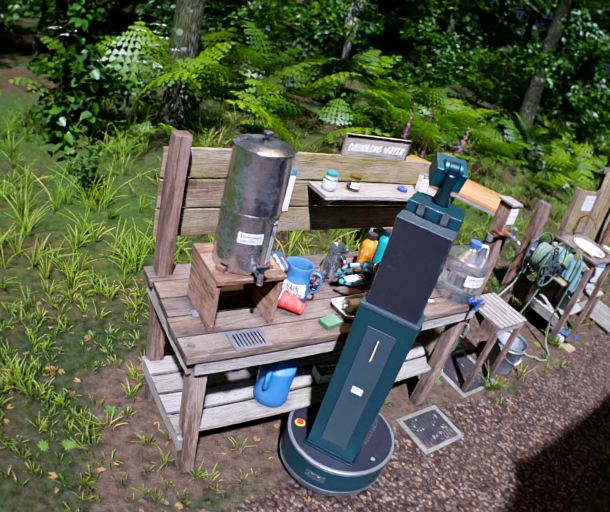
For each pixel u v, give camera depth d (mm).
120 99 5601
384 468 2372
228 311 1939
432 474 2391
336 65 9438
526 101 11786
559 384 3383
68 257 3277
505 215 2856
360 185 2274
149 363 2233
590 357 3851
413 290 1667
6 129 4426
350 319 2084
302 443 2107
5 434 1862
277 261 2253
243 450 2277
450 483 2350
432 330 3093
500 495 2309
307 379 2436
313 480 2065
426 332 3139
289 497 2086
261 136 1663
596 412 3139
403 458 2462
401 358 1759
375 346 1788
